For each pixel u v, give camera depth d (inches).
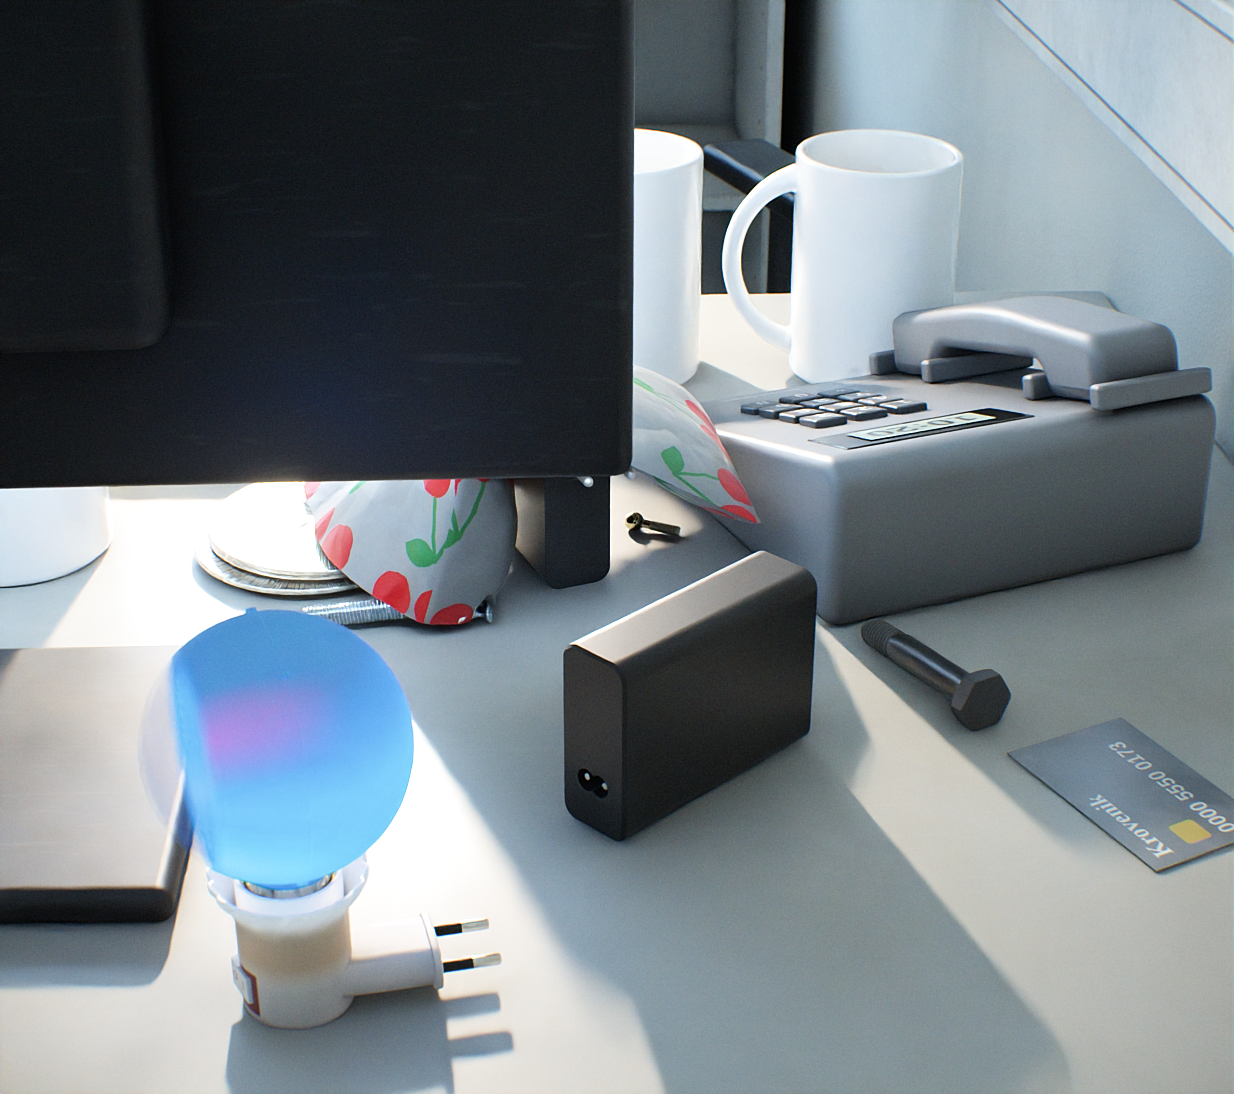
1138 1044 24.49
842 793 29.48
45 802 28.28
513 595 34.84
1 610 34.38
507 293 27.37
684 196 41.05
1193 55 35.62
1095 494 34.66
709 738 28.87
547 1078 24.10
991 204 59.73
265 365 27.67
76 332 26.20
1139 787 29.45
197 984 25.63
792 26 99.80
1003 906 27.04
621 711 27.37
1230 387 39.95
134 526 37.21
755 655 29.02
